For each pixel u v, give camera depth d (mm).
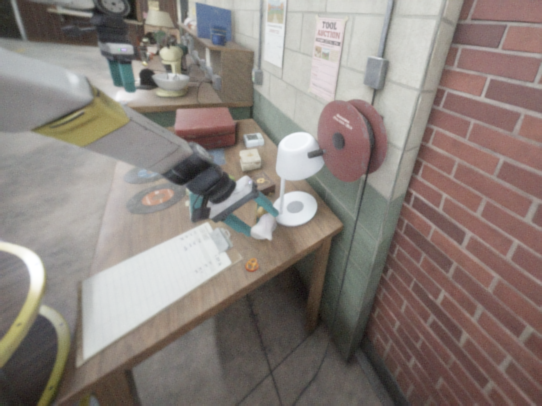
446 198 658
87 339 453
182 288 567
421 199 729
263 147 1319
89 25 5865
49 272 1105
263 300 1163
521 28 488
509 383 568
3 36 5274
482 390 628
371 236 787
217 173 469
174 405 802
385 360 930
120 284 551
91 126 274
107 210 740
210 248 679
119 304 514
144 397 807
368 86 732
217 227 753
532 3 470
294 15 1084
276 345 1007
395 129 660
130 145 323
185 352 933
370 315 984
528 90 488
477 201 592
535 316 513
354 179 629
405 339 833
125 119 302
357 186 819
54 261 1153
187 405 808
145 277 575
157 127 369
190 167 431
